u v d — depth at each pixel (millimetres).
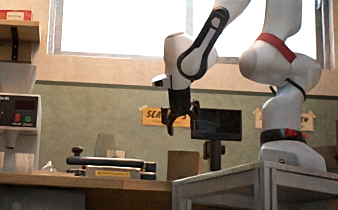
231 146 3533
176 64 2893
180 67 2796
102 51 3759
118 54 3745
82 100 3566
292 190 2445
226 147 3531
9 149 3231
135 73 3613
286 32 2495
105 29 3791
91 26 3793
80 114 3547
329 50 3747
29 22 3450
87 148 3504
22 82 3274
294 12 2515
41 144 3501
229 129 3271
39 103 3212
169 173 2927
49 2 3695
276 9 2520
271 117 2445
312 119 3581
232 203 2519
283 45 2483
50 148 3497
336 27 3717
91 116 3546
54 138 3511
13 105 3201
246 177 2204
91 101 3566
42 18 3671
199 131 3264
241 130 3273
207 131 3265
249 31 3780
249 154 3526
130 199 3105
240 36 3770
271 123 2439
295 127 2432
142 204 3201
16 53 3597
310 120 3580
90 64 3616
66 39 3769
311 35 3786
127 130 3535
